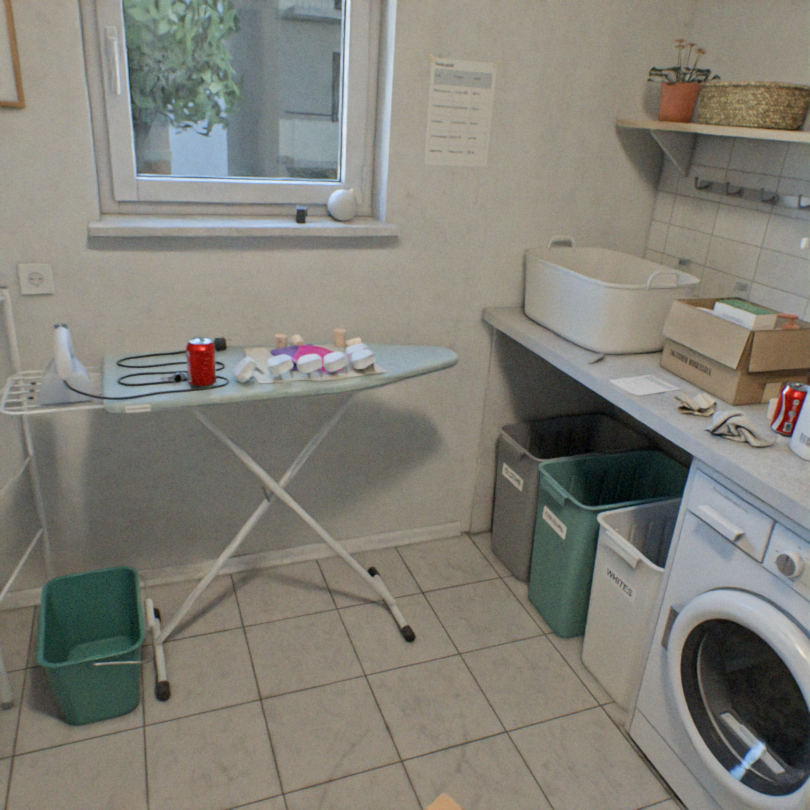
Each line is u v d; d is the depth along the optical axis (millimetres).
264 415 2253
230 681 1975
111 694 1793
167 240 1943
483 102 2105
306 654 2089
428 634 2202
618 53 2197
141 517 2240
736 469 1414
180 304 2023
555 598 2211
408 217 2164
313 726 1853
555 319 2142
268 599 2304
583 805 1693
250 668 2024
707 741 1551
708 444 1493
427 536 2670
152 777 1686
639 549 2081
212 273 2021
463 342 2410
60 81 1713
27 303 1880
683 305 1830
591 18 2123
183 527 2307
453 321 2363
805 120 1900
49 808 1597
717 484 1501
